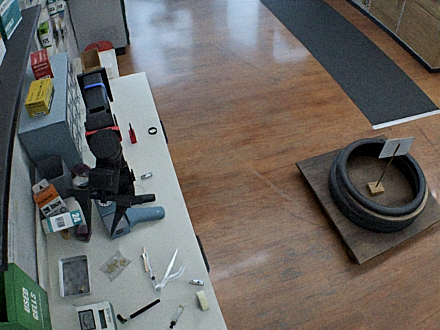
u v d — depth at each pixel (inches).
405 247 78.30
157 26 143.56
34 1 54.24
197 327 34.89
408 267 74.84
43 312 25.49
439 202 86.46
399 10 129.50
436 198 87.35
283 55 128.87
